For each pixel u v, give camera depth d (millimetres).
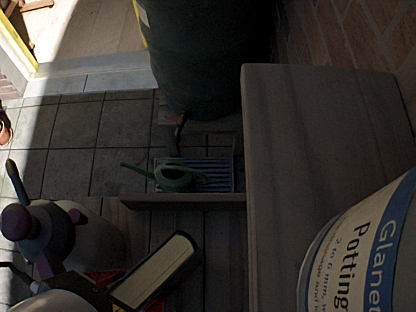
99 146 1591
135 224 549
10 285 1289
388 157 167
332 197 159
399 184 82
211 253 526
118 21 1972
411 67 170
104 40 1901
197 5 652
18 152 1593
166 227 546
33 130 1647
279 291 141
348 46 398
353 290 78
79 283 236
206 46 797
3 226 270
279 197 160
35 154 1584
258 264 146
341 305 84
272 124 177
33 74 1822
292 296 139
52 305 156
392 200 78
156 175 1296
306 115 179
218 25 732
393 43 274
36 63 1820
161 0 652
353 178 162
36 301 155
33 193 1492
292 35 707
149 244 537
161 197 491
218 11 687
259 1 767
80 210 397
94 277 280
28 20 2072
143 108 1674
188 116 1148
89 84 1757
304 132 174
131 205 518
